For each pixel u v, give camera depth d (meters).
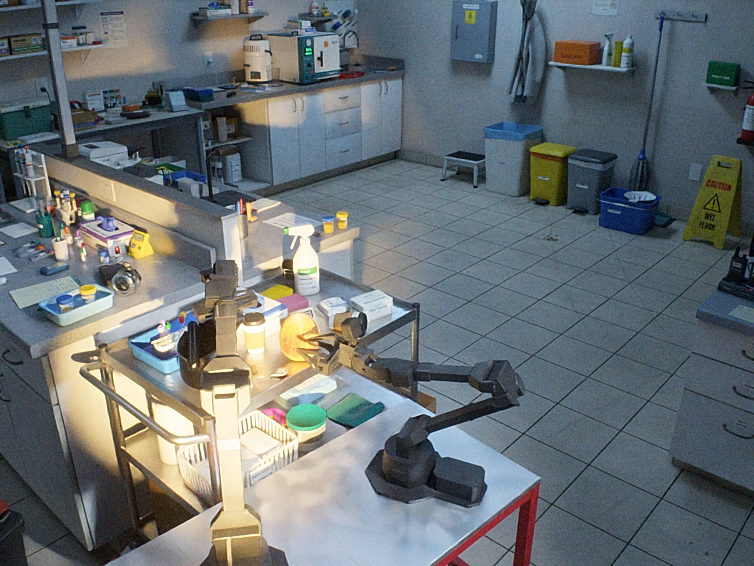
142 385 1.800
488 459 1.812
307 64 5.876
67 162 2.834
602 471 2.753
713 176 4.868
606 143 5.630
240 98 5.404
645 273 4.494
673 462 2.773
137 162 3.116
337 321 2.008
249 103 5.794
